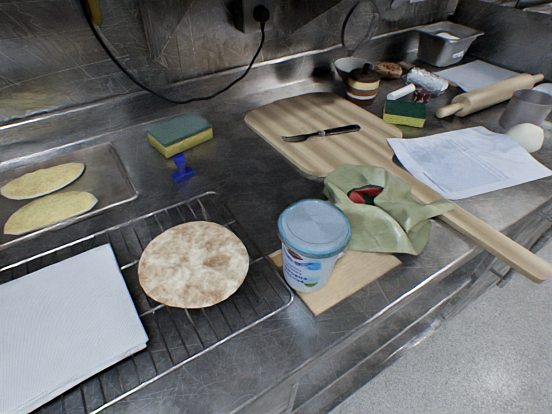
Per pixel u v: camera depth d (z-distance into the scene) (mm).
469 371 1285
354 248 555
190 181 690
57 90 721
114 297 452
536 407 1201
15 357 392
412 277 527
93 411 358
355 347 847
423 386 1244
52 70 694
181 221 609
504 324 1423
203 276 472
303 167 710
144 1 660
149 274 478
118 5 687
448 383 1253
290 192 668
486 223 612
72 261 482
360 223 540
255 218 616
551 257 1683
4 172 677
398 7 1106
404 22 1164
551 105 775
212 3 784
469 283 1012
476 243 578
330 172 699
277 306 489
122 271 530
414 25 1200
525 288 1552
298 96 961
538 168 731
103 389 375
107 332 414
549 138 818
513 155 764
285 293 505
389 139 774
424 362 1307
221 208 634
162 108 851
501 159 753
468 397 1220
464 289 1036
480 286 1139
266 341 451
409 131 837
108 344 402
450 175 711
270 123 848
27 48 651
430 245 574
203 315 478
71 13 654
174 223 605
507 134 791
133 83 799
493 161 748
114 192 662
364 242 549
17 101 694
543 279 514
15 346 401
